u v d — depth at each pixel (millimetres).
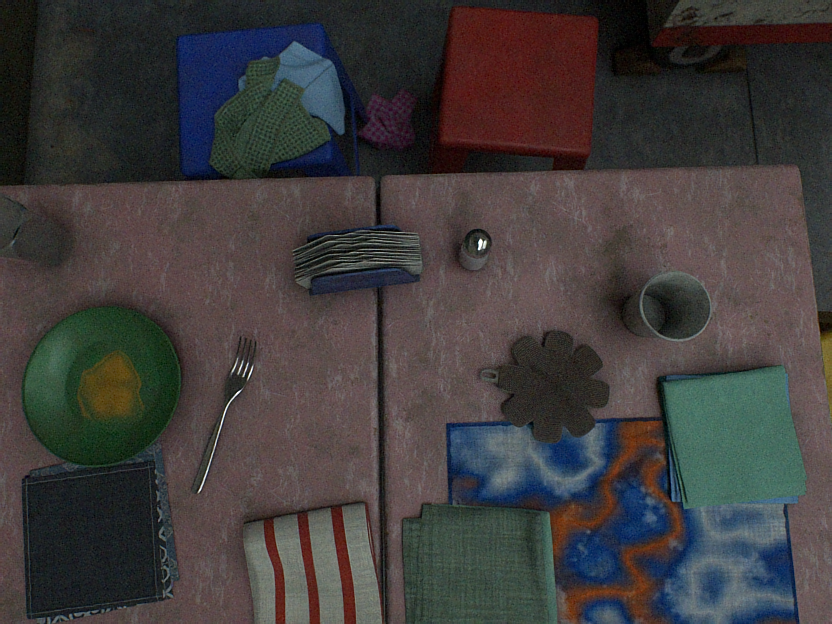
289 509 697
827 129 1511
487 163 1510
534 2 1576
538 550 663
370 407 714
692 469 682
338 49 1563
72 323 713
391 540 691
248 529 674
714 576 679
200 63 1076
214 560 690
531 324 726
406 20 1573
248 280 739
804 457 698
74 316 710
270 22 1578
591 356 710
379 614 674
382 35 1568
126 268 744
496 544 675
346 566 668
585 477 697
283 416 714
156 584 682
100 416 714
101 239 750
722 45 1425
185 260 744
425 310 731
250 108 1035
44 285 742
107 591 682
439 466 702
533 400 695
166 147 1528
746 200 746
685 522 688
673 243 739
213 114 1061
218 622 679
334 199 754
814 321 722
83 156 1528
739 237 739
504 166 1508
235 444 709
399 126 1512
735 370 714
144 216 754
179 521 697
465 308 730
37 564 688
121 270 743
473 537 676
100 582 684
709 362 716
